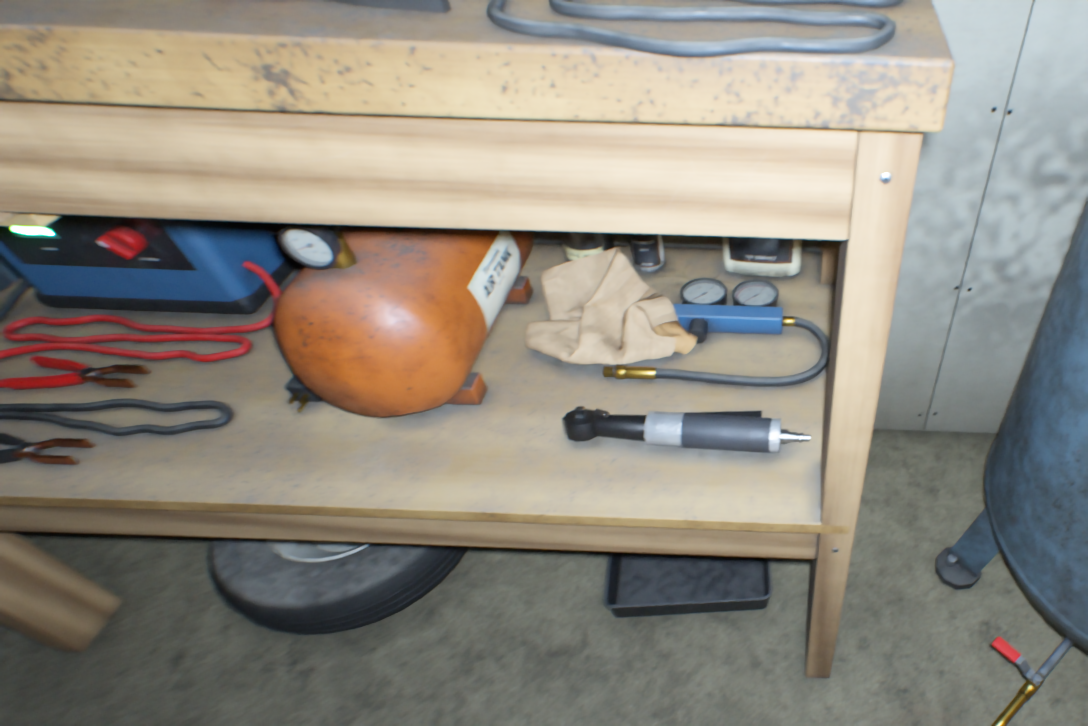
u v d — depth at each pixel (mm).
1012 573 1163
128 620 1065
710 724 982
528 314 927
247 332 889
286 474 734
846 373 542
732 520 709
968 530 1093
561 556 1163
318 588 992
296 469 738
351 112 362
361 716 975
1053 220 1001
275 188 429
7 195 438
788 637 1075
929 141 916
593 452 765
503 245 813
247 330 883
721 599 1057
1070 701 1017
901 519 1233
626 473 747
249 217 446
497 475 740
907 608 1114
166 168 421
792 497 731
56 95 359
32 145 412
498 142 403
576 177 419
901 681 1032
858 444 609
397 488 725
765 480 745
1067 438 690
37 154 416
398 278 669
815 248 1050
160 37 336
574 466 751
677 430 745
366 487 725
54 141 409
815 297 968
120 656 1026
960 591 1138
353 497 715
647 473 747
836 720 991
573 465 752
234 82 351
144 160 417
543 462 754
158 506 715
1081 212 990
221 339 868
